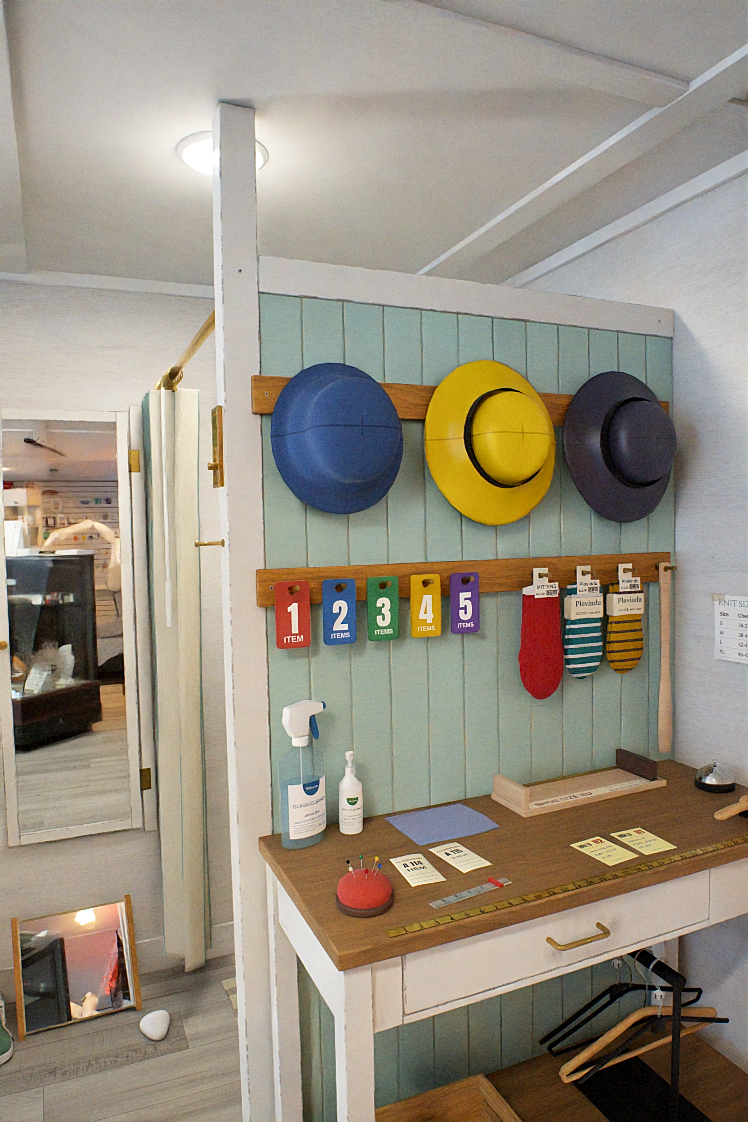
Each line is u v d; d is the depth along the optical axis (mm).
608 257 2011
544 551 1677
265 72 1276
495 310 1603
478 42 1183
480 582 1584
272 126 1456
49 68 1237
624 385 1687
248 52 1218
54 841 2298
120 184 1684
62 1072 1942
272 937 1399
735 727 1681
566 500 1697
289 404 1382
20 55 1197
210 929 2278
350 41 1196
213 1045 2055
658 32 1177
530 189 1763
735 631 1673
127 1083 1904
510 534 1640
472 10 1124
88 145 1503
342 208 1854
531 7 1118
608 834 1393
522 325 1638
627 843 1349
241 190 1379
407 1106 1430
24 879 2266
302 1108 1421
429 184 1729
